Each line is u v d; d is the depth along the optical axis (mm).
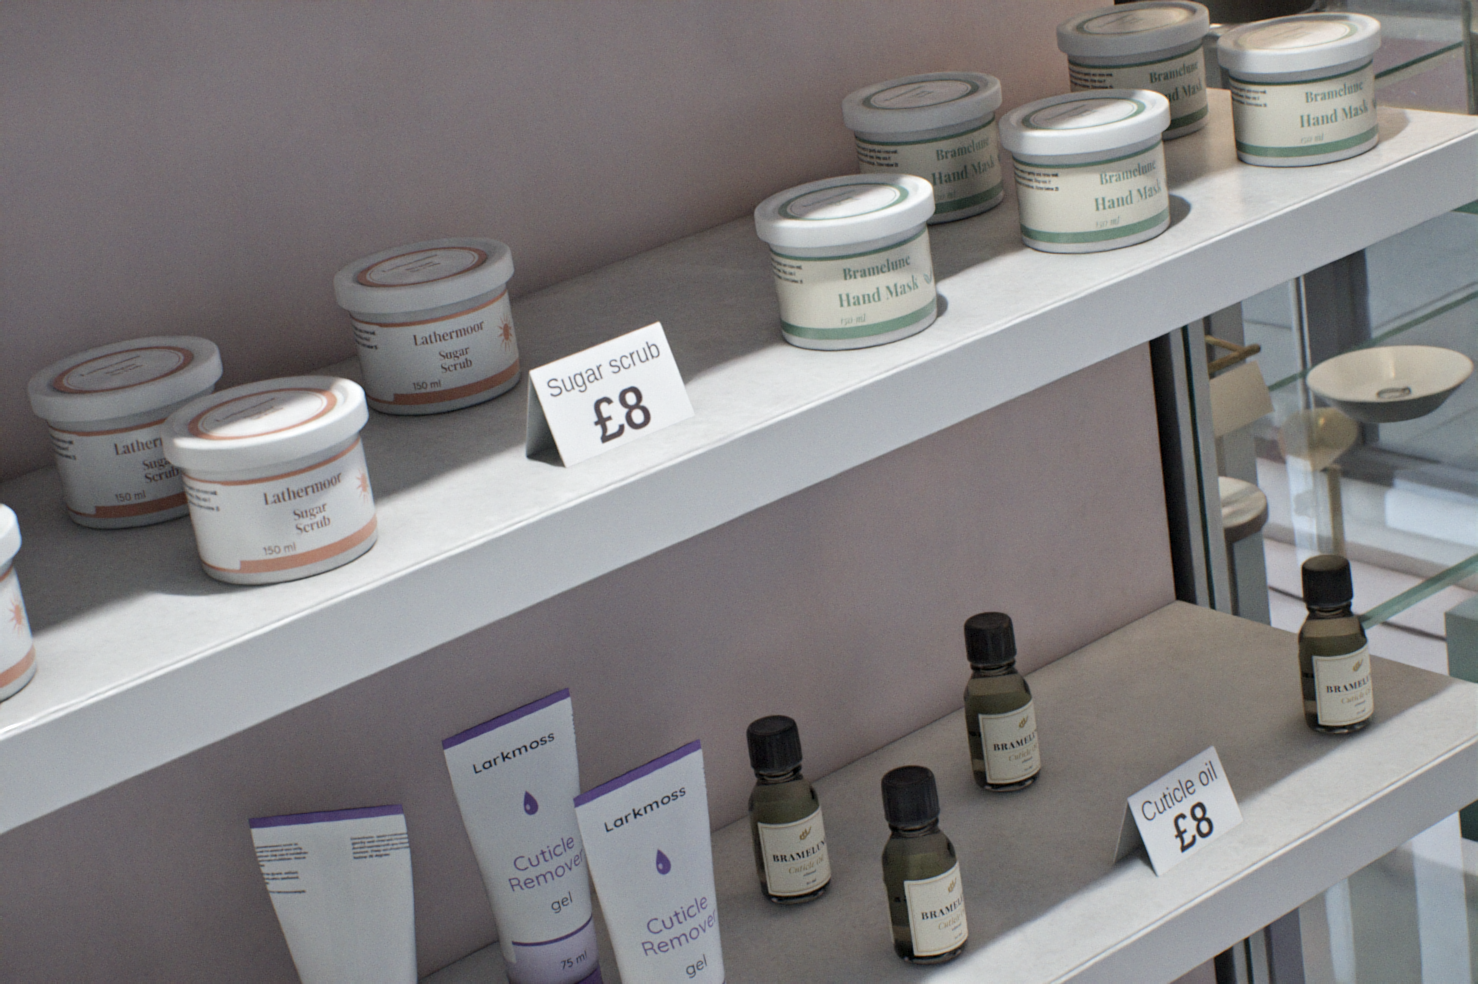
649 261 1341
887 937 1324
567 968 1276
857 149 1341
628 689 1398
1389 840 1393
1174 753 1451
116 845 1244
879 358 1164
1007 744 1427
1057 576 1563
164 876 1261
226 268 1228
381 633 1024
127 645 998
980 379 1179
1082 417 1554
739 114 1379
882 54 1426
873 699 1497
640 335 1124
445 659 1331
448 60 1277
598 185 1337
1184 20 1391
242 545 1027
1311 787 1398
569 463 1099
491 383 1184
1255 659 1537
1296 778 1408
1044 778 1446
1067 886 1344
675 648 1412
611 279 1323
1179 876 1337
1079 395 1550
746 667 1441
